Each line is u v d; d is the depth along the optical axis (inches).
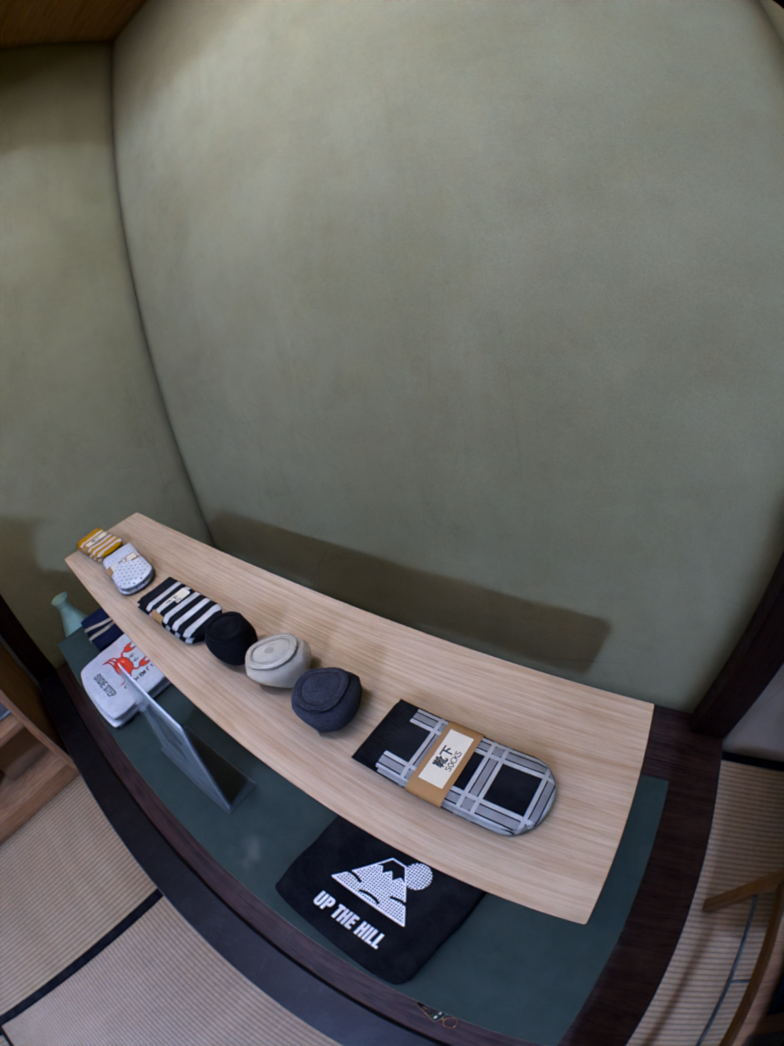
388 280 25.14
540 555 30.07
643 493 22.71
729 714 22.49
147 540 32.85
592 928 11.11
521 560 31.39
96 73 19.54
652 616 26.31
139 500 51.89
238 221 28.48
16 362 32.14
